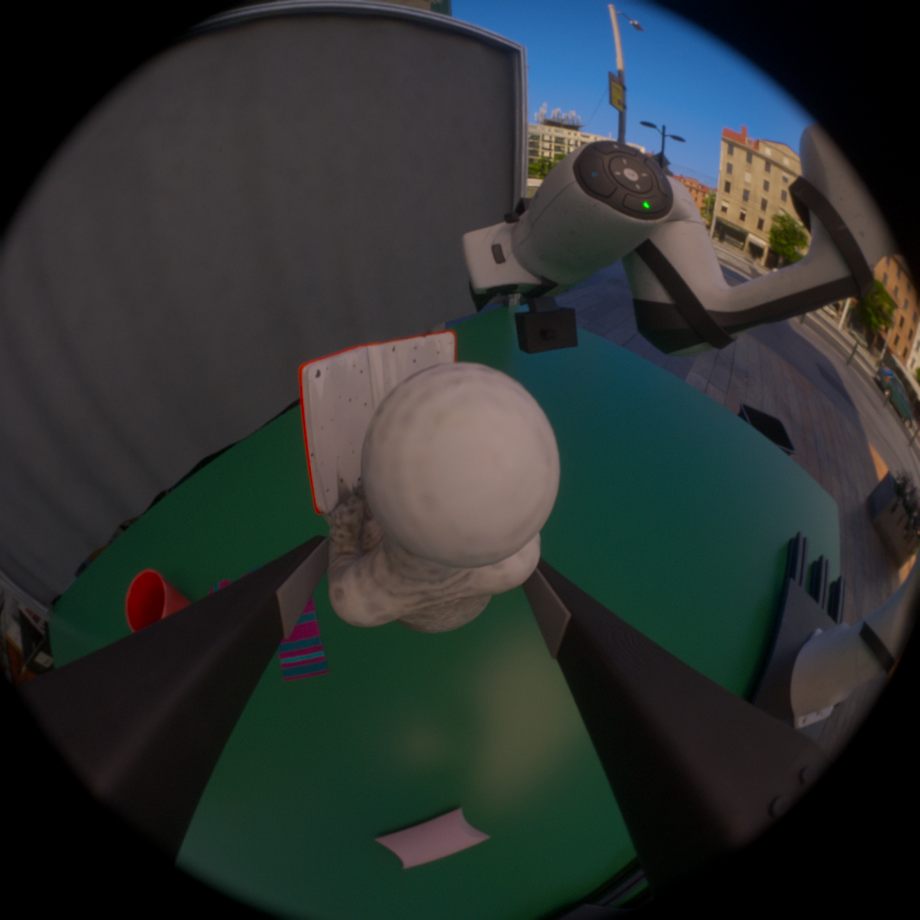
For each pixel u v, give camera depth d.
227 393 0.536
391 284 0.692
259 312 0.516
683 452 0.553
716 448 0.556
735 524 0.429
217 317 0.446
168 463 0.503
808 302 0.096
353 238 0.553
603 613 0.067
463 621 0.111
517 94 0.467
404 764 0.248
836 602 0.224
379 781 0.229
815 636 0.193
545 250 0.216
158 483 0.501
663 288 0.194
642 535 0.441
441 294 0.845
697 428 0.599
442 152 0.541
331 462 0.083
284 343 0.593
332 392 0.079
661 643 0.324
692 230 0.160
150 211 0.234
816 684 0.117
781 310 0.121
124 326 0.319
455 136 0.519
